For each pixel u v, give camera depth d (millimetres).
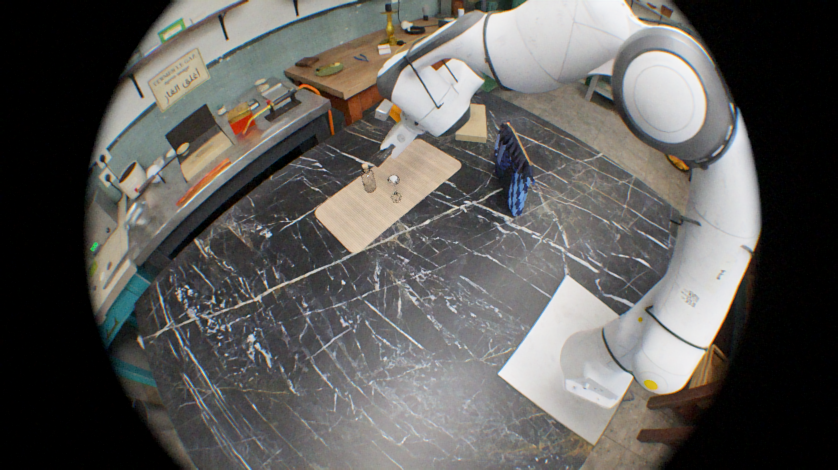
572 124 2334
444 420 504
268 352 580
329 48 1388
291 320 629
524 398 521
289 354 581
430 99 429
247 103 908
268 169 1265
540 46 219
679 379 194
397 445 472
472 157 938
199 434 424
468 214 802
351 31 1415
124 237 650
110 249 618
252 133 910
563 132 1038
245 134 911
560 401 497
